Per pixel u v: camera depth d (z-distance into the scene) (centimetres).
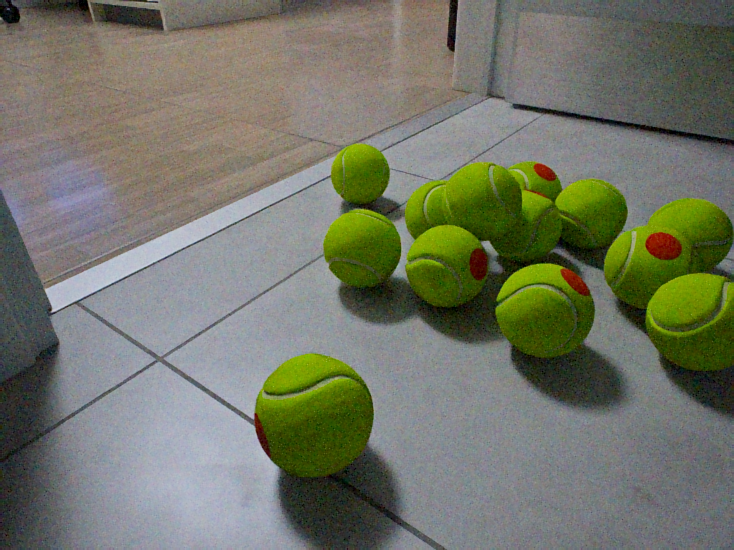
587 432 32.6
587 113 84.0
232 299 44.9
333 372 28.0
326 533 27.4
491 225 42.0
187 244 52.5
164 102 97.2
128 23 182.8
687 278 35.3
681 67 73.6
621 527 27.4
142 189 64.4
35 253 51.8
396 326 41.5
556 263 49.0
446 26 167.7
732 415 33.6
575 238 49.0
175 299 45.0
